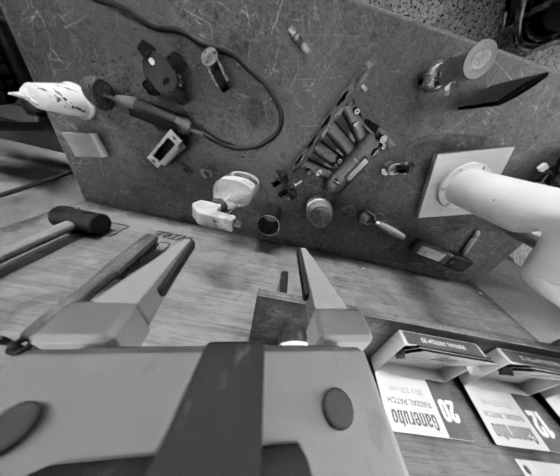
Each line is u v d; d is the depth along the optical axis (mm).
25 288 323
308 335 67
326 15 344
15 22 368
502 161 449
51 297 320
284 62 382
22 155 798
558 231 271
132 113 389
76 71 406
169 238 521
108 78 410
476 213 411
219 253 517
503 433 296
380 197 532
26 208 531
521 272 333
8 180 624
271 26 355
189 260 468
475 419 313
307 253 96
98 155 482
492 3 872
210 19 353
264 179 519
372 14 340
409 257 648
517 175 483
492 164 454
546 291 294
